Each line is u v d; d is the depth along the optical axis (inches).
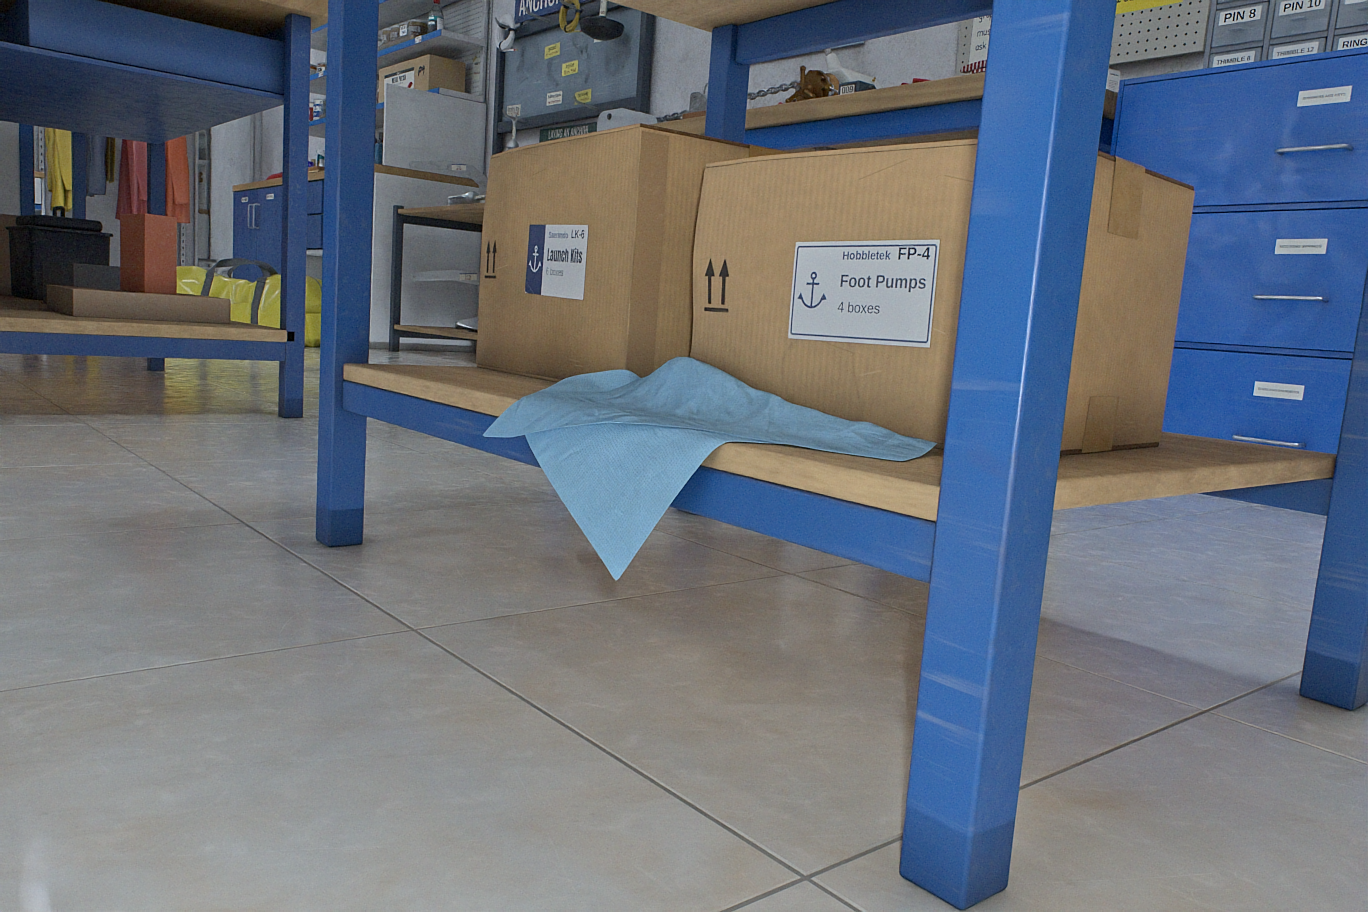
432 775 23.75
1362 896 21.39
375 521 49.69
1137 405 30.05
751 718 28.47
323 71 249.85
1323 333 78.87
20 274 121.85
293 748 24.63
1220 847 23.03
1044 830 23.20
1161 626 41.03
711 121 54.76
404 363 166.52
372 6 41.67
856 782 24.94
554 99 191.28
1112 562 52.47
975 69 91.35
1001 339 18.54
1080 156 18.26
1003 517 18.64
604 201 37.39
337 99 41.56
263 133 317.58
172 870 19.22
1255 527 66.37
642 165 35.75
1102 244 26.87
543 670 31.06
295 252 84.98
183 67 79.60
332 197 42.30
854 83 116.51
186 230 309.68
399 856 20.23
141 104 91.45
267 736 25.19
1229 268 83.93
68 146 268.17
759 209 30.74
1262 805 25.34
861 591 43.04
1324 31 87.11
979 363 18.91
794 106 106.67
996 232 18.56
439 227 201.54
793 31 50.54
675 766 25.10
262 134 318.31
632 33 172.59
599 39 173.20
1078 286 18.86
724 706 29.21
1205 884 21.38
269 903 18.40
